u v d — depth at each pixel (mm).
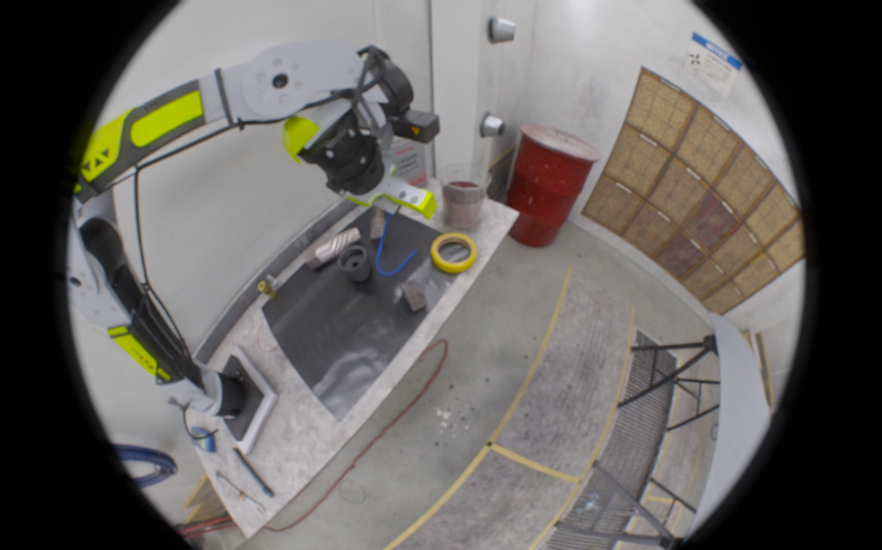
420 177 562
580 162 926
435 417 948
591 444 722
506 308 1322
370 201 221
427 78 496
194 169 162
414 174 537
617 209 1379
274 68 60
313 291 402
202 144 154
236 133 204
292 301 387
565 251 1597
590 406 877
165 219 140
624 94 685
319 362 316
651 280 1375
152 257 128
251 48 114
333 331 352
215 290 292
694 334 939
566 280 1427
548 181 1113
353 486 664
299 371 303
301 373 301
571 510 484
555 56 801
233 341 321
